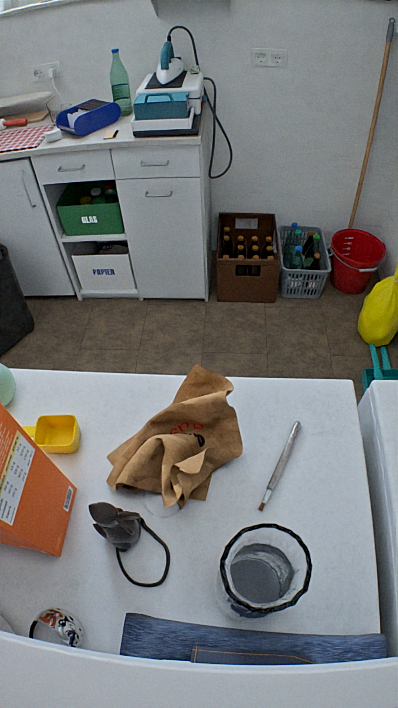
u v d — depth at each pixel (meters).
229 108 1.661
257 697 0.101
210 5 1.292
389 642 0.407
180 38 1.412
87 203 1.839
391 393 0.576
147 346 1.924
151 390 0.599
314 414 0.563
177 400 0.575
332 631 0.386
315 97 1.578
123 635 0.361
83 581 0.433
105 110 1.433
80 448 0.544
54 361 1.892
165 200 1.597
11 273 1.714
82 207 1.681
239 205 2.086
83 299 2.140
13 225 1.726
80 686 0.104
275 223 2.022
